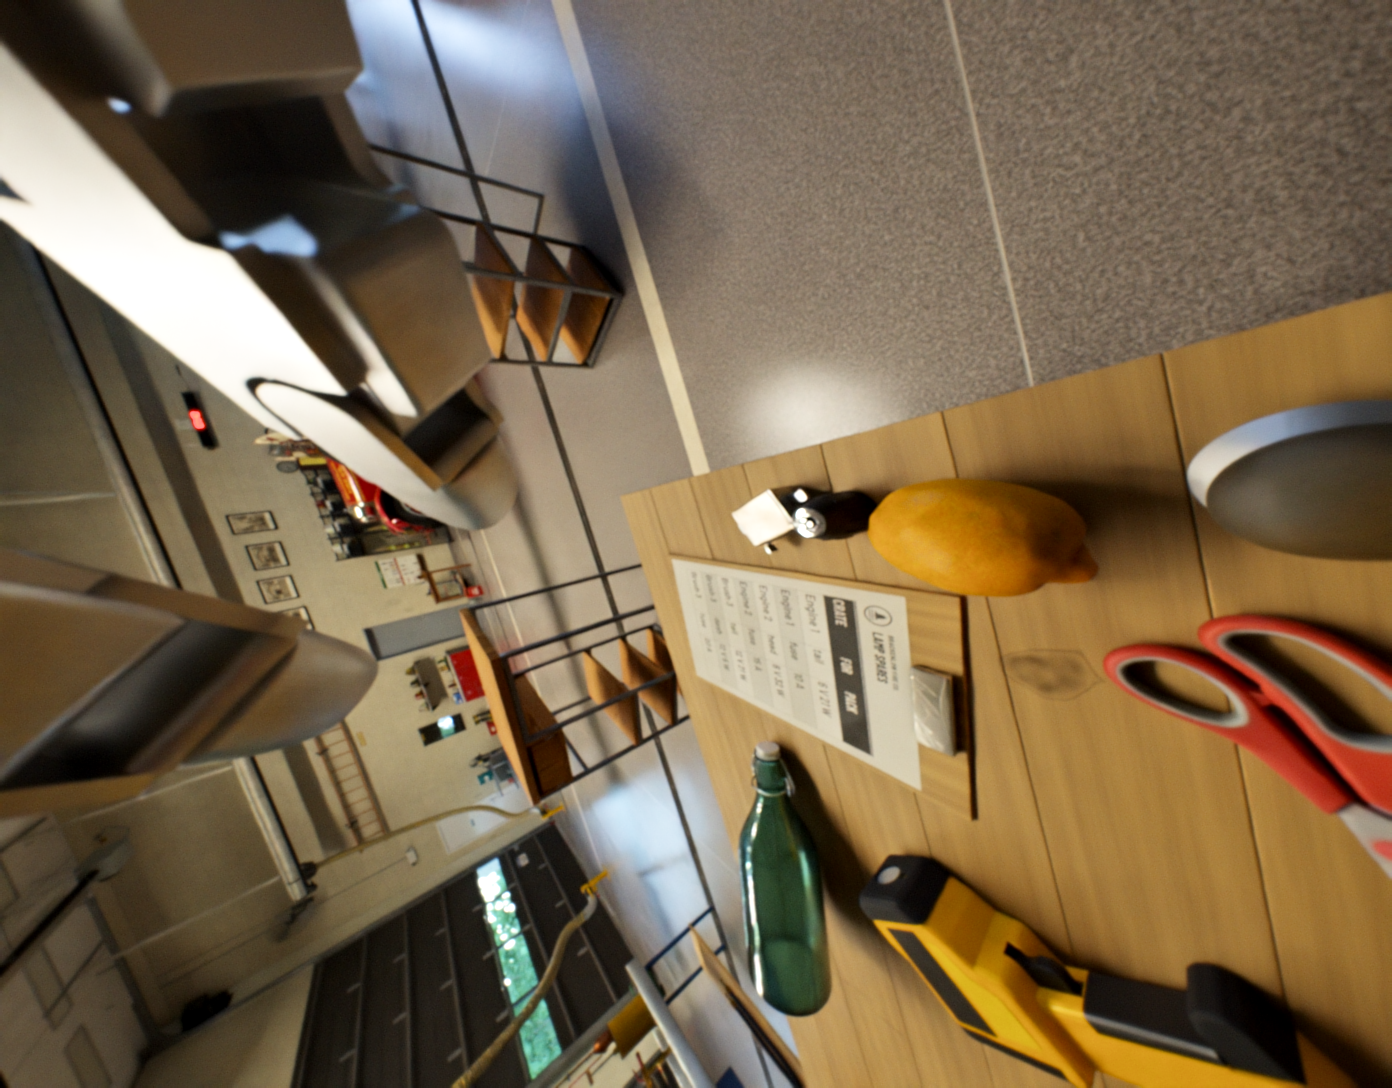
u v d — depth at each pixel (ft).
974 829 0.948
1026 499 0.572
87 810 20.711
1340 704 0.508
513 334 9.470
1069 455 0.635
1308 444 0.318
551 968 16.030
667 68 4.181
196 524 23.756
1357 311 0.429
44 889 18.546
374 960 22.801
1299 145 1.795
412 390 0.167
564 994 19.555
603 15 4.632
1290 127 1.799
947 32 2.539
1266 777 0.573
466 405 0.256
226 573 24.240
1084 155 2.264
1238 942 0.647
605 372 6.822
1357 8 1.627
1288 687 0.515
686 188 4.434
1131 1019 0.704
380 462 0.213
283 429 0.203
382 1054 18.433
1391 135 1.646
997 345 2.790
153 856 21.730
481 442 0.261
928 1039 1.284
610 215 5.551
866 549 0.955
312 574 26.383
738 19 3.494
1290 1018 0.627
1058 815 0.799
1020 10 2.290
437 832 28.765
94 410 20.159
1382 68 1.624
